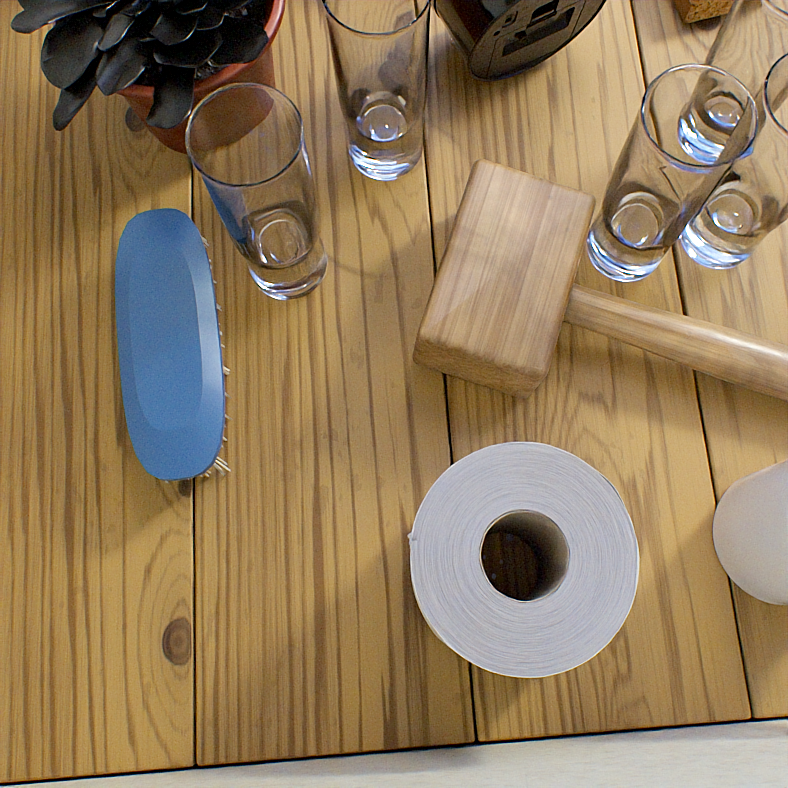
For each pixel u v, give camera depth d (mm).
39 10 459
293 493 495
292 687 466
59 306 526
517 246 475
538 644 378
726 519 470
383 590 481
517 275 470
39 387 512
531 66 571
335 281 531
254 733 460
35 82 568
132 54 452
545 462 400
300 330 522
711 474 503
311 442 503
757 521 429
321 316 525
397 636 474
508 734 461
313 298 528
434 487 396
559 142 559
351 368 516
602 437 505
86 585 481
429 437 504
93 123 560
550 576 430
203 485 496
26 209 543
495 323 462
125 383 470
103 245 537
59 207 544
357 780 389
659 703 466
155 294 480
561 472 399
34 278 530
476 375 490
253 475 498
